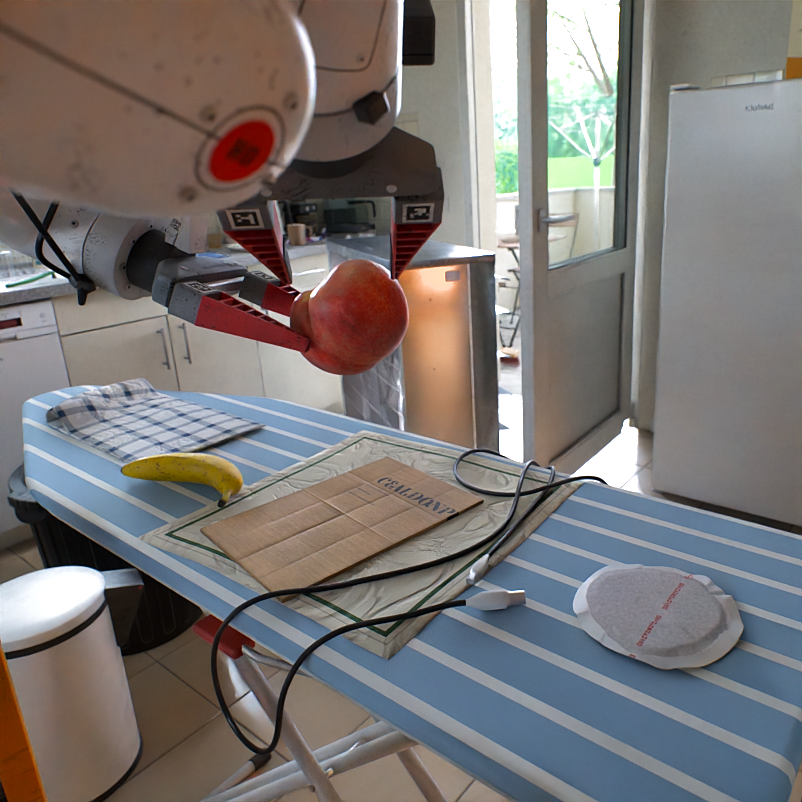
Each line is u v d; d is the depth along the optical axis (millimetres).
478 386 2297
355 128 285
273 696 844
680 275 2233
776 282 2055
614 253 2748
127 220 516
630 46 2615
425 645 499
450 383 2250
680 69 2665
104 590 1381
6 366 2214
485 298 2220
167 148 160
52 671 1275
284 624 530
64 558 1701
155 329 2612
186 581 598
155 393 1104
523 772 391
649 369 3086
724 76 2574
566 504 697
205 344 2794
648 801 369
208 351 2810
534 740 412
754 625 503
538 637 502
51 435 961
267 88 169
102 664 1361
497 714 433
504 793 411
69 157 146
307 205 3491
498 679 462
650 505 686
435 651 492
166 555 637
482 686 457
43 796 923
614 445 3017
